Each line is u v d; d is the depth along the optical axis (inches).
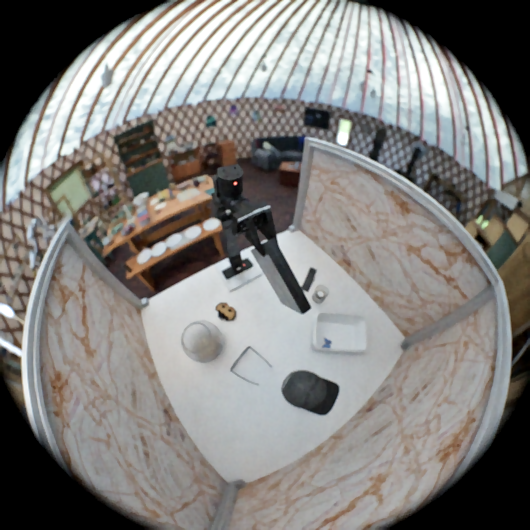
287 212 106.82
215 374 24.22
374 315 30.94
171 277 73.91
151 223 54.58
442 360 11.44
